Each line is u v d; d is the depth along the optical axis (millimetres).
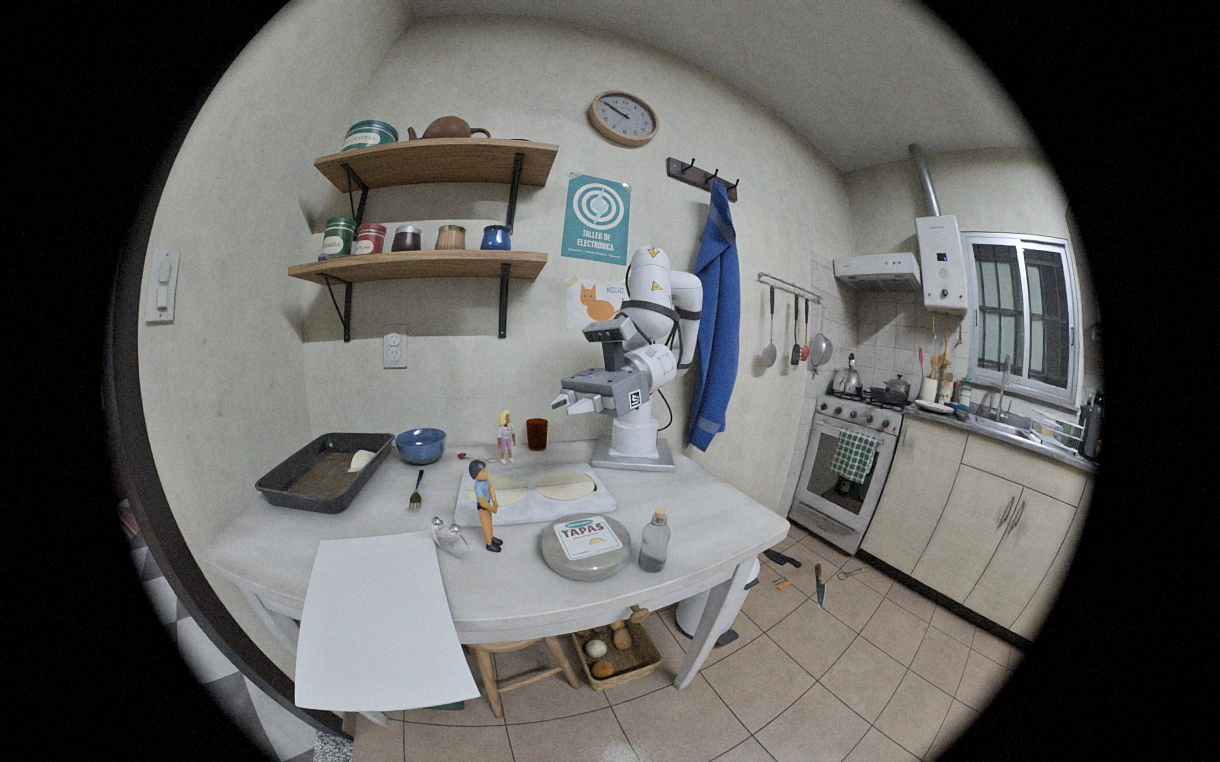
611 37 613
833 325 1326
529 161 565
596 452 744
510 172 611
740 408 1120
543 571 337
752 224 998
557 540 369
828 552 1117
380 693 97
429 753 203
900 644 366
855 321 1452
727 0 297
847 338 1423
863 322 1428
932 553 545
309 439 559
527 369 800
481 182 648
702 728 388
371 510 385
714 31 507
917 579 571
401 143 391
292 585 158
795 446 1341
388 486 478
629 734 398
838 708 271
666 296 491
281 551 195
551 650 532
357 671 107
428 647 176
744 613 864
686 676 534
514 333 770
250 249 241
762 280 1058
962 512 454
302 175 328
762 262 1045
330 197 471
